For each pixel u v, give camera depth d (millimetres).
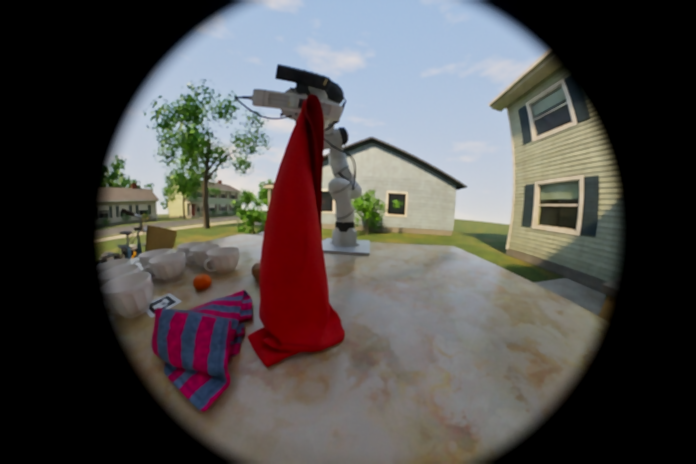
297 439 66
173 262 259
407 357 180
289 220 186
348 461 51
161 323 95
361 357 182
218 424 51
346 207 790
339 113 282
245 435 53
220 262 362
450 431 69
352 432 80
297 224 191
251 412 79
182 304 199
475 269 533
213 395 74
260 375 127
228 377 100
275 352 160
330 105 260
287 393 114
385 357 182
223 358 115
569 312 168
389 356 184
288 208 185
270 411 87
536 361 109
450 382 128
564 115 1760
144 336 87
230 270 406
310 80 227
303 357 172
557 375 69
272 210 186
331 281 431
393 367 164
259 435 59
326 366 162
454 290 378
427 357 176
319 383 135
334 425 86
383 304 325
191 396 58
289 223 186
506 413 64
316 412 98
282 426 75
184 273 321
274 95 203
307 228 201
